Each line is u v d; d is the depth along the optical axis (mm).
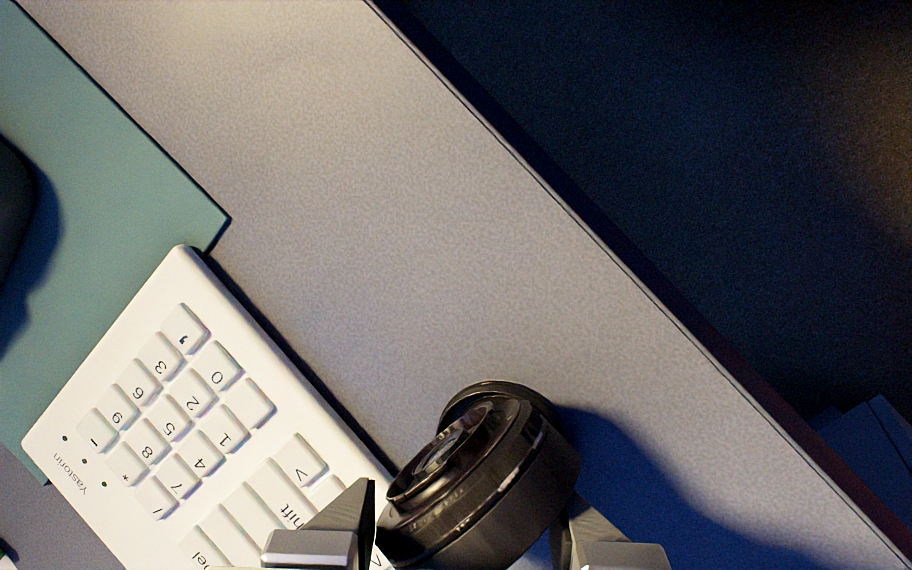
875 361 895
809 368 923
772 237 898
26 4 273
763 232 900
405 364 258
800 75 842
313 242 258
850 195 857
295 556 170
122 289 291
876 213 852
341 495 201
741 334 941
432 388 257
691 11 863
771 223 894
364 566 191
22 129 287
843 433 833
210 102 257
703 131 893
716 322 948
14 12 273
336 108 241
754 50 851
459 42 966
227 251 272
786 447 220
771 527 228
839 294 889
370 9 229
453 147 231
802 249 890
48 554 356
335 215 252
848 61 822
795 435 225
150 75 263
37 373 321
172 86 261
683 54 878
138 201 277
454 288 244
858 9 806
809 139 856
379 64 232
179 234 274
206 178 266
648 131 914
